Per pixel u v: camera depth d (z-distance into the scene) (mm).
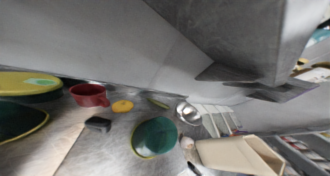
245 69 236
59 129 180
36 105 196
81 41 199
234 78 280
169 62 316
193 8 105
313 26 77
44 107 200
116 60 262
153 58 286
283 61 124
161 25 207
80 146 130
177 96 573
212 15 99
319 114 1011
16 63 209
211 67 375
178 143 217
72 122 201
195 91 625
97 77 304
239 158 199
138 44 234
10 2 133
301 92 316
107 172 120
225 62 280
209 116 770
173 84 466
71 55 221
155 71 344
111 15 172
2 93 141
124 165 135
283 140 962
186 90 574
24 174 123
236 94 983
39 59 212
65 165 109
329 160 815
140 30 206
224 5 78
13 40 172
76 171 109
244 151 195
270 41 90
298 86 277
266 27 76
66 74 266
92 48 217
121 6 164
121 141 161
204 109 826
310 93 1095
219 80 325
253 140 270
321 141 962
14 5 136
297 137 1093
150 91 432
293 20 66
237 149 208
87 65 255
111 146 147
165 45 255
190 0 94
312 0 56
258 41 100
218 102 1150
